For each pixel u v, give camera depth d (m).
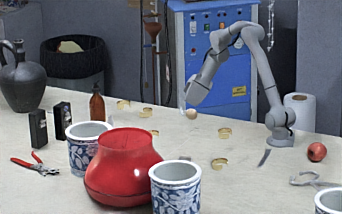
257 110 5.055
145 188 2.592
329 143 3.076
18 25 5.389
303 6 4.208
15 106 3.421
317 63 4.284
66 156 3.031
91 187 2.629
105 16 5.365
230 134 3.182
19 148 3.112
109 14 5.344
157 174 2.584
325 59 4.254
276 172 2.858
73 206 2.662
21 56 3.385
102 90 5.320
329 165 2.897
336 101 4.309
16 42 3.360
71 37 5.421
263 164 2.920
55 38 5.371
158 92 4.847
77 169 2.845
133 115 3.398
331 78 4.276
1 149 3.107
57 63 5.085
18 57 3.384
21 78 3.342
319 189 2.698
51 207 2.659
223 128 3.185
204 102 4.463
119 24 5.333
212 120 3.323
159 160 2.672
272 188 2.743
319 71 4.295
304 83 4.363
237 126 3.256
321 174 2.832
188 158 2.918
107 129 2.886
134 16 5.253
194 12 4.252
